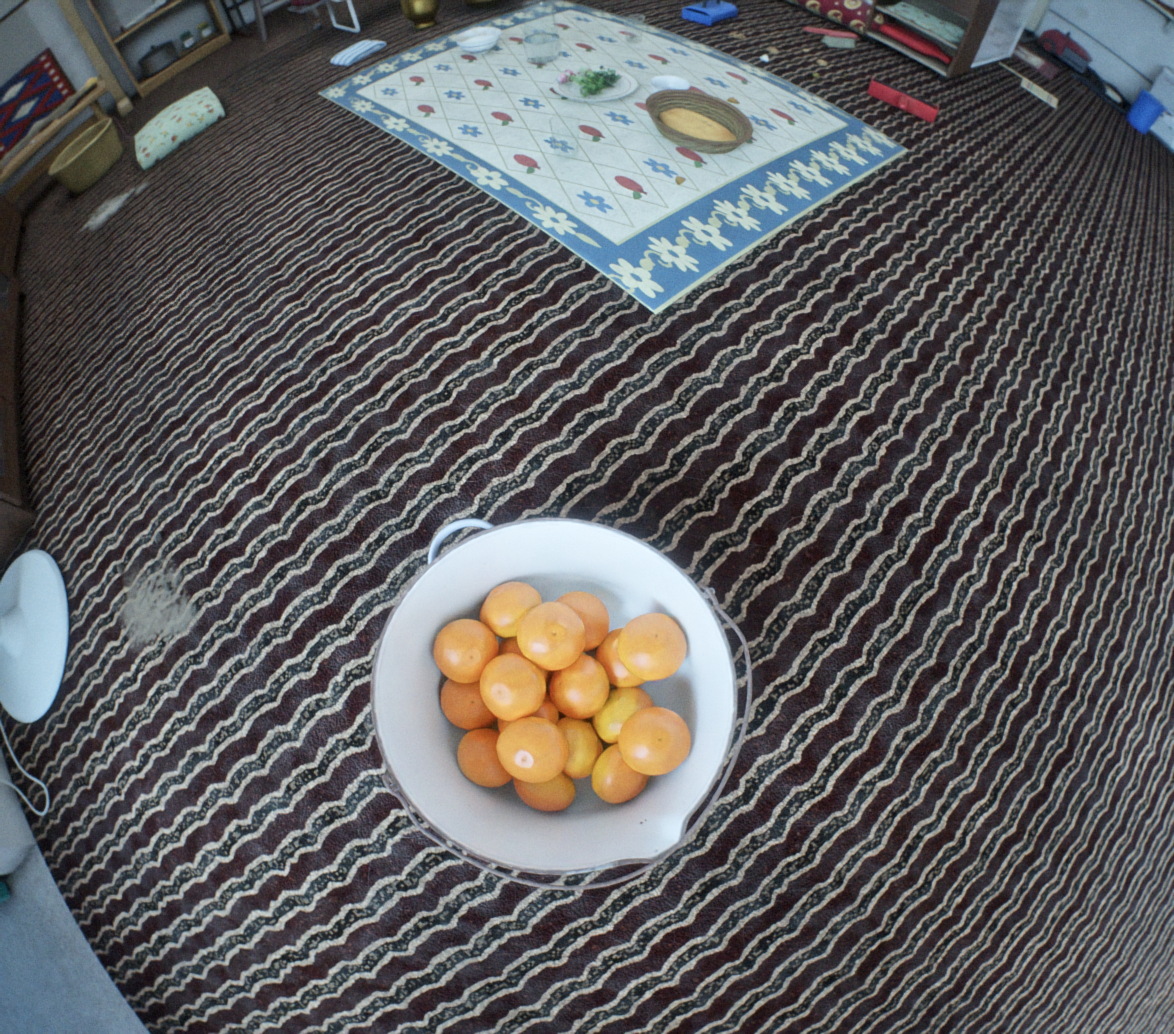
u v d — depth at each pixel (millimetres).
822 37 1453
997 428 822
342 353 893
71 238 1187
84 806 584
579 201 1018
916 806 608
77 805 582
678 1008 514
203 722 663
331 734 666
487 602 659
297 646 711
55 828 555
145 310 985
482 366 871
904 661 687
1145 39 1337
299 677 695
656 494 787
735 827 617
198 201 1138
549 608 621
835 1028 477
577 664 628
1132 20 1311
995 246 1007
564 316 905
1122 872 496
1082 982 417
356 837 612
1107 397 853
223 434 843
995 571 728
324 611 731
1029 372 869
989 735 635
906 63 1421
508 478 800
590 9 1499
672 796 521
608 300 916
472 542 564
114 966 460
